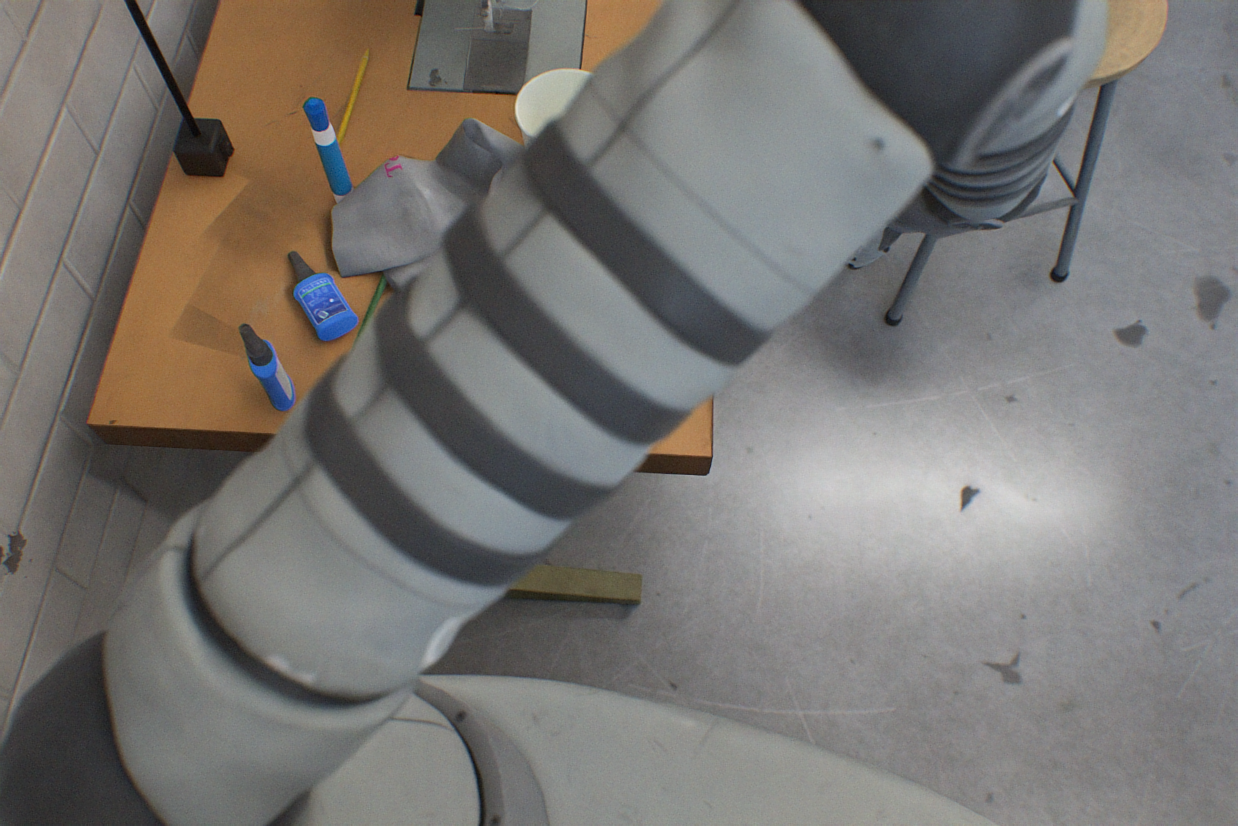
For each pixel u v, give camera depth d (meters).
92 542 1.094
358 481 0.316
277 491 0.333
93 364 1.077
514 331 0.296
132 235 1.146
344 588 0.328
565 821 0.589
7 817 0.387
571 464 0.318
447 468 0.311
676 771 0.602
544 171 0.297
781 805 0.594
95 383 1.083
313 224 1.018
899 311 1.839
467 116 1.083
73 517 1.054
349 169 1.050
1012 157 0.461
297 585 0.329
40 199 0.967
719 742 0.609
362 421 0.320
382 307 0.335
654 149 0.280
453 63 1.113
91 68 1.043
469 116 1.083
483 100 1.094
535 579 1.588
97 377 1.086
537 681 0.628
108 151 1.085
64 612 1.046
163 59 0.930
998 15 0.261
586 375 0.298
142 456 1.196
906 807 0.594
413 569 0.325
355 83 1.093
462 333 0.305
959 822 0.591
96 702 0.386
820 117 0.272
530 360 0.298
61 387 1.019
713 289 0.291
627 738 0.610
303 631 0.330
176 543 0.364
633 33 1.140
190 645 0.340
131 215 1.141
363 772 0.486
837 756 0.610
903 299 1.816
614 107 0.292
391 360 0.312
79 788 0.372
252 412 0.924
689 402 0.323
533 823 0.565
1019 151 0.457
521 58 1.117
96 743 0.377
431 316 0.311
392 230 0.978
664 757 0.605
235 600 0.333
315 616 0.329
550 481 0.315
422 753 0.514
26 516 0.971
